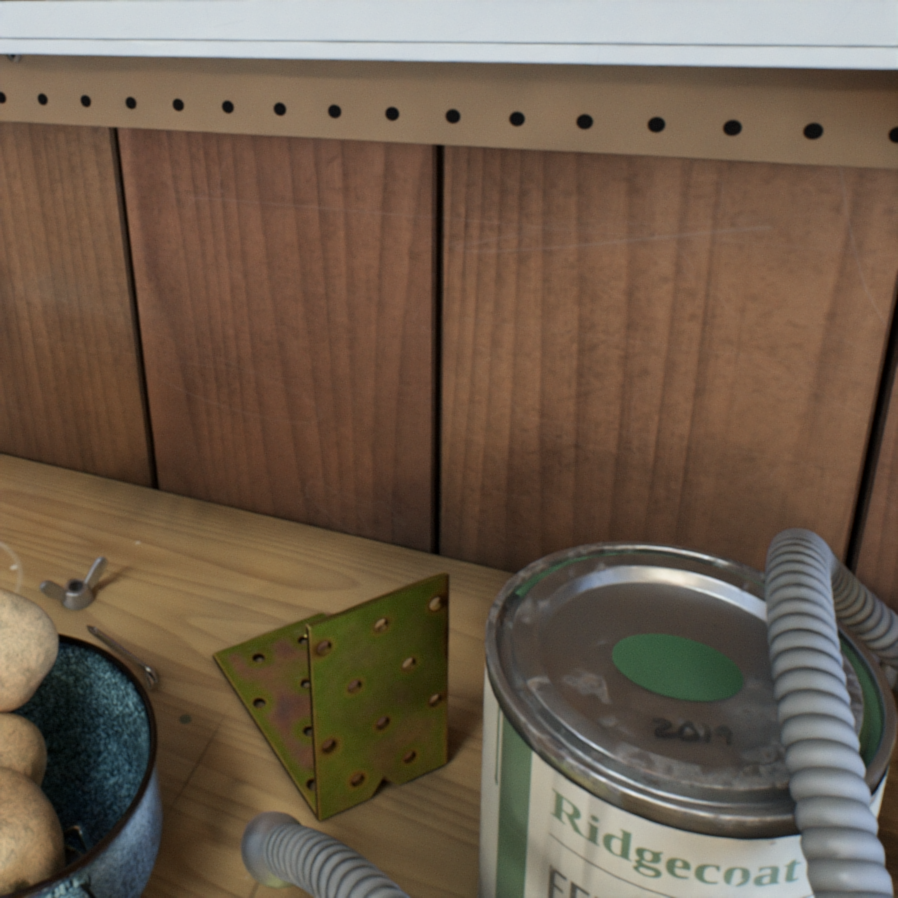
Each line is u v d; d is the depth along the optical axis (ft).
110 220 1.872
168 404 1.977
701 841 0.894
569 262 1.516
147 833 1.217
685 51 0.977
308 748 1.453
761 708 0.986
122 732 1.387
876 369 1.381
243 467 1.951
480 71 1.382
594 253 1.494
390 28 1.097
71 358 2.047
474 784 1.388
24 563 1.892
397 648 1.302
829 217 1.337
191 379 1.927
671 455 1.557
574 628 1.101
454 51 1.076
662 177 1.412
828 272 1.362
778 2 0.928
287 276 1.746
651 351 1.510
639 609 1.117
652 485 1.589
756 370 1.453
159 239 1.838
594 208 1.469
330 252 1.691
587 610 1.122
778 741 0.952
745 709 0.987
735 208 1.384
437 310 1.664
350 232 1.660
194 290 1.846
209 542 1.898
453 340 1.650
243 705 1.546
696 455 1.539
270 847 1.138
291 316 1.773
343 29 1.121
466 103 1.407
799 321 1.402
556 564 1.186
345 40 1.125
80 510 2.023
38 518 2.012
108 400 2.045
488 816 1.119
